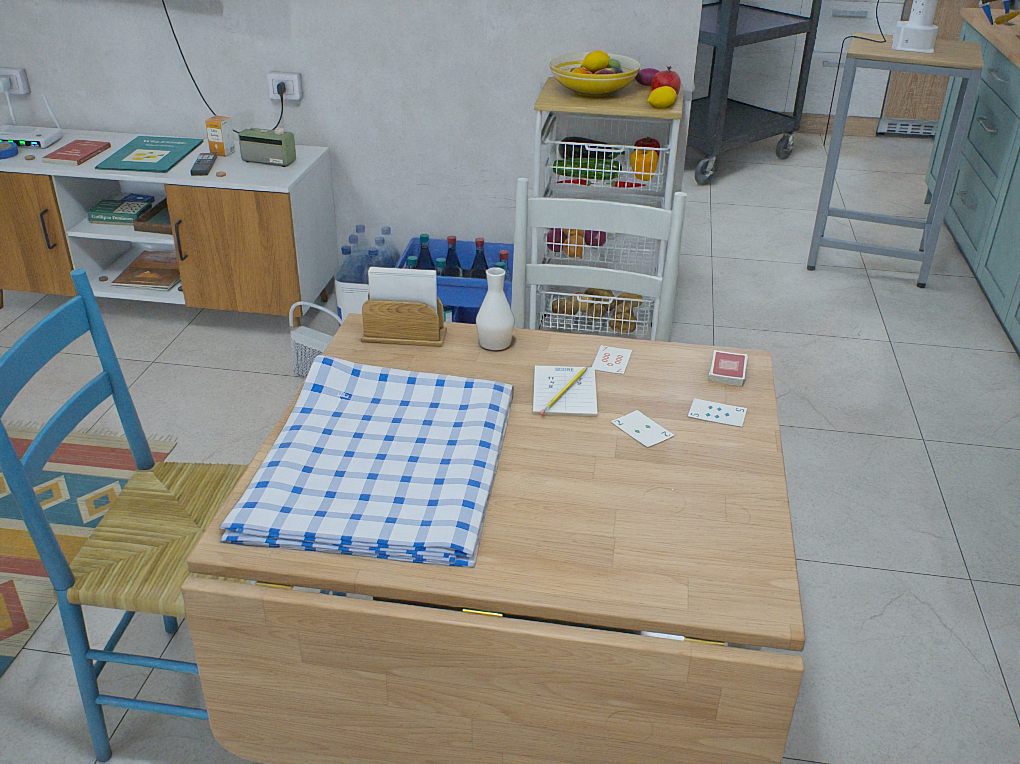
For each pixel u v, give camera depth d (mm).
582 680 1259
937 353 3329
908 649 2188
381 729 1375
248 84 3282
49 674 2091
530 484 1450
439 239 3409
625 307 3232
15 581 2322
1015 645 2203
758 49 5200
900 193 4625
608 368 1737
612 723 1292
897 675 2124
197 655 1357
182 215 3115
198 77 3298
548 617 1247
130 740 1952
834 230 4230
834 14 5025
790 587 1273
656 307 3099
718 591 1265
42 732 1964
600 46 3035
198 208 3093
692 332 3429
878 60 3426
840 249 4059
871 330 3462
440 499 1393
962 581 2378
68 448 2780
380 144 3316
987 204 3582
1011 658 2170
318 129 3324
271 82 3224
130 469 2701
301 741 1418
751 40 4434
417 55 3141
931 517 2584
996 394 3111
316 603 1270
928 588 2355
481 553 1320
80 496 2598
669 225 2162
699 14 2941
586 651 1231
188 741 1952
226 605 1295
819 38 5123
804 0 5041
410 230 3463
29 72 3387
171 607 1646
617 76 2789
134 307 3525
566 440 1548
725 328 3458
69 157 3158
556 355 1775
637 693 1255
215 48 3237
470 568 1294
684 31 2973
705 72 5304
